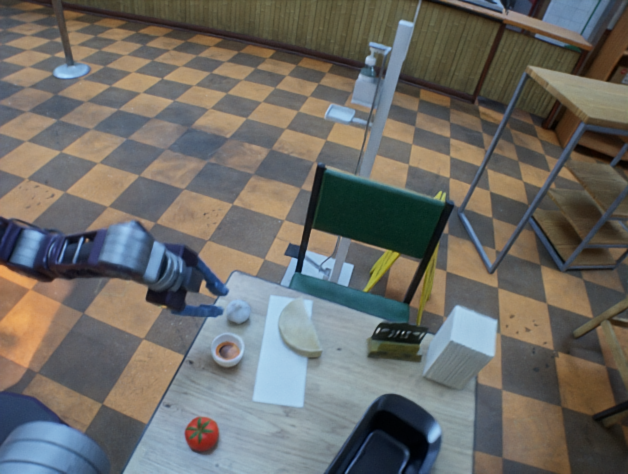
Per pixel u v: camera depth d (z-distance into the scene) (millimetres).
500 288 2064
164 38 3875
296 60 3842
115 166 2309
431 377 803
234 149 2591
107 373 1443
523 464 1408
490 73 3541
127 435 1299
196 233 2026
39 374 1387
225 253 1962
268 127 2844
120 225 519
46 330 1517
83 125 2575
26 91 2816
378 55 3754
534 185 2882
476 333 726
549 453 1449
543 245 2383
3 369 1372
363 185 1115
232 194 2276
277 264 1962
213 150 2553
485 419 1529
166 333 1609
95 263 536
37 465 194
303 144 2749
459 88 3728
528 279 2145
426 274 1566
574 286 2162
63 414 1304
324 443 688
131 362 1493
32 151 2307
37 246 664
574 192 2421
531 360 1761
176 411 688
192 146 2553
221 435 672
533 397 1623
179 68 3380
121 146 2458
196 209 2148
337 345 838
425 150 2953
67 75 3022
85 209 2026
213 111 2906
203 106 2942
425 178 2684
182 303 628
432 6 3303
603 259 2282
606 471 1422
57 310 1590
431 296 1958
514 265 2209
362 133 2980
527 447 1458
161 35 3930
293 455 666
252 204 2240
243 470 635
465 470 679
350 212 1173
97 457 222
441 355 746
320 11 3620
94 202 2073
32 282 1662
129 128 2612
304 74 3615
